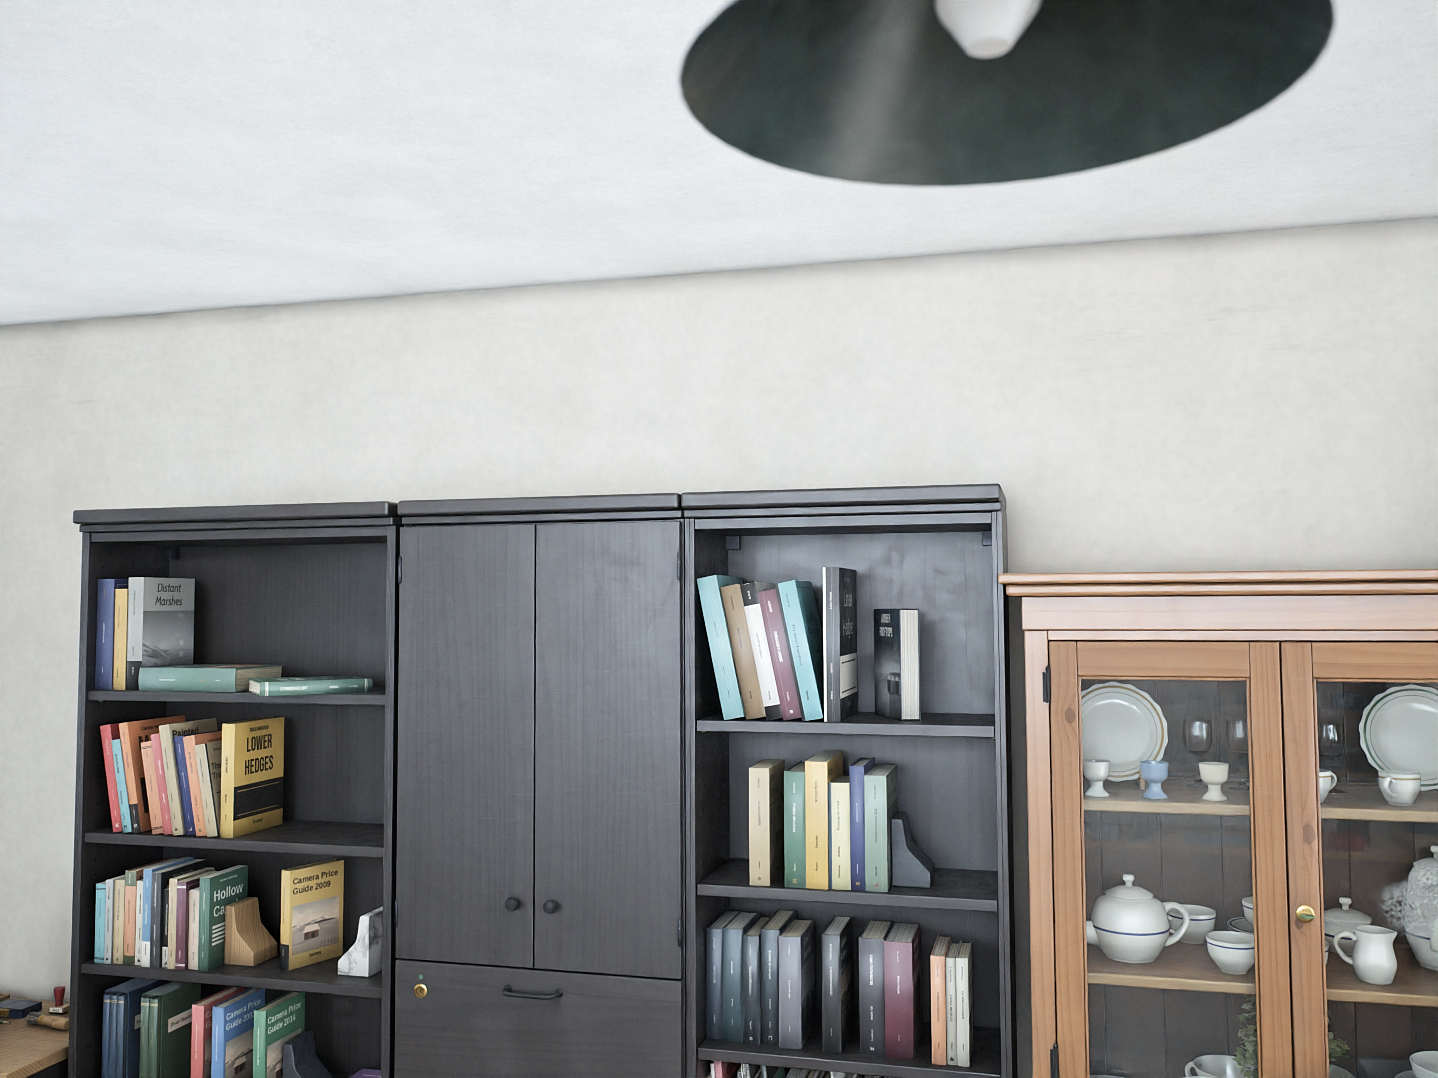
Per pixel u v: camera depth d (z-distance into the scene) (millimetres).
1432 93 1845
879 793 2380
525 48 1682
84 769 2819
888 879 2383
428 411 2978
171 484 3151
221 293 2986
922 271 2693
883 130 817
